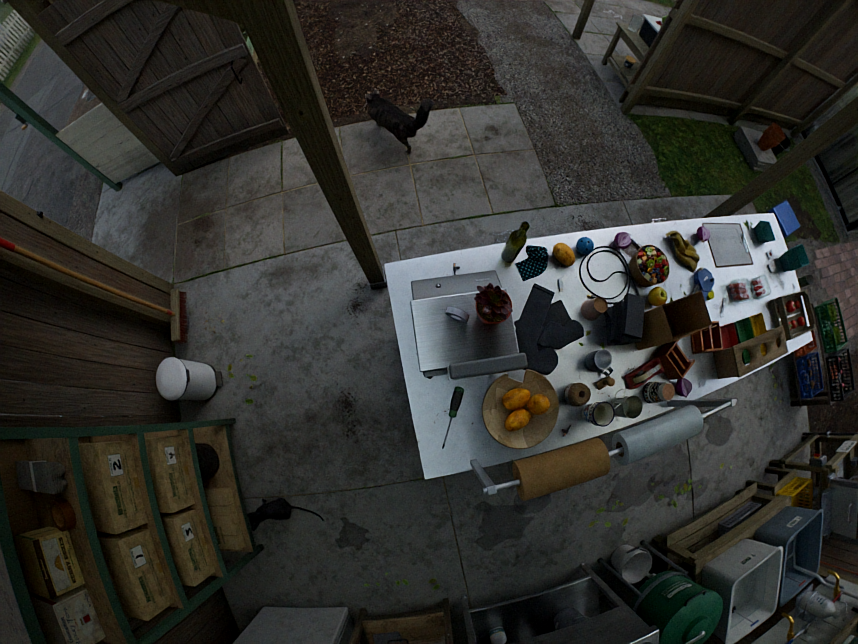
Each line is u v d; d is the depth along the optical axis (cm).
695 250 130.1
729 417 199.0
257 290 216.7
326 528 186.4
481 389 118.6
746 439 194.9
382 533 186.5
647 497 189.3
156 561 97.2
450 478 194.0
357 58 262.3
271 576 177.6
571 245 129.8
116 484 93.3
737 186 241.6
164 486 122.5
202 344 209.0
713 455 193.6
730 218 135.0
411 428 200.1
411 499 191.3
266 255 221.9
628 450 77.6
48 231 101.9
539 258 125.8
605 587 145.5
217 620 151.3
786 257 124.8
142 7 95.3
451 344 111.2
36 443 72.0
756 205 238.3
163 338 197.5
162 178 237.7
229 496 172.8
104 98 135.0
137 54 120.0
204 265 220.6
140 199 234.0
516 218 227.7
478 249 129.0
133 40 110.3
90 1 74.5
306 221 226.8
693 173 241.6
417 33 270.6
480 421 116.4
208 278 218.5
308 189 232.1
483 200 230.4
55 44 82.3
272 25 47.4
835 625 59.3
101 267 143.5
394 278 126.5
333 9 283.6
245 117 206.5
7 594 31.0
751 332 119.0
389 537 186.0
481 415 116.8
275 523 186.0
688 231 132.5
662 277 118.6
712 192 238.3
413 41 267.4
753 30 142.2
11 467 61.6
